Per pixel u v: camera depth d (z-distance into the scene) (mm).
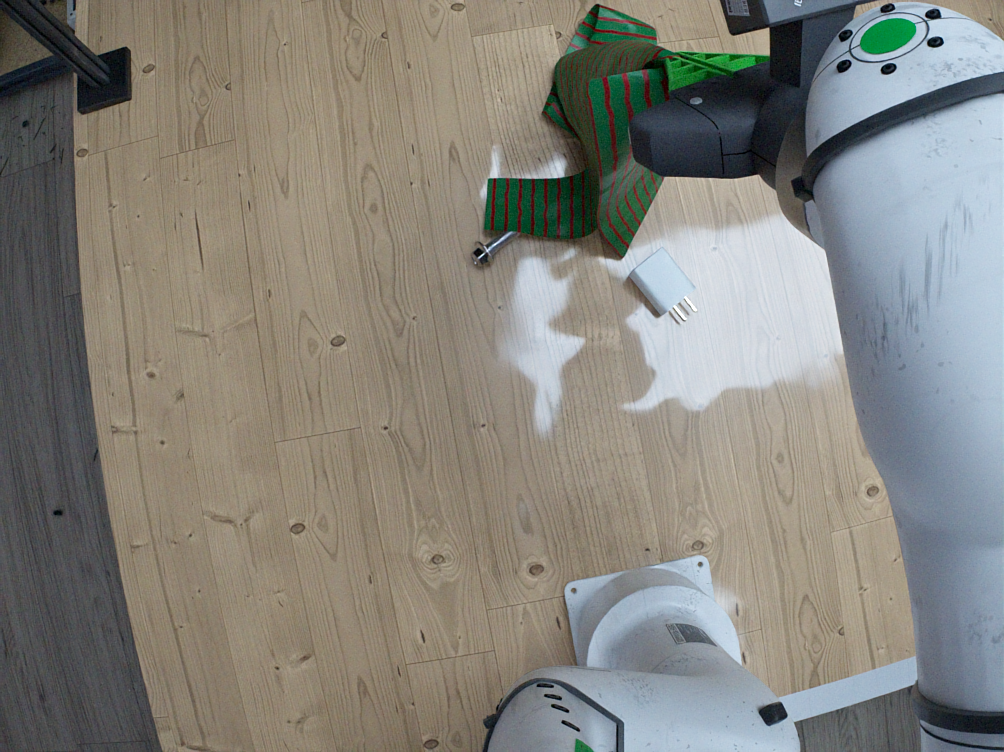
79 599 1373
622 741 340
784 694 619
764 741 350
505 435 640
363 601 628
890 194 164
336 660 623
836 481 636
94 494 1392
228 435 641
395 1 676
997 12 679
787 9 253
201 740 616
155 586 629
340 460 639
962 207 148
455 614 627
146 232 657
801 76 281
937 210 152
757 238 655
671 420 641
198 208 659
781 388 643
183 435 641
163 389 644
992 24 677
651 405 642
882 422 158
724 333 648
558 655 624
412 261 654
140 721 1351
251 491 636
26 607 1371
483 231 656
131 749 1345
